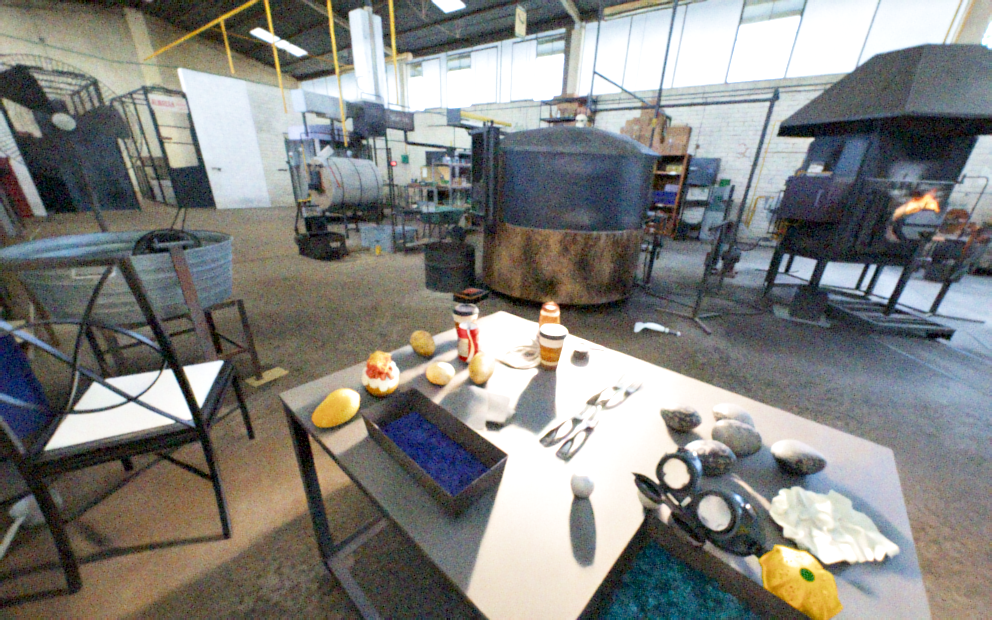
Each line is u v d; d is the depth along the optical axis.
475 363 0.928
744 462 0.719
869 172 3.281
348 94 14.882
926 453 1.802
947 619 1.102
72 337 2.539
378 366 0.835
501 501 0.608
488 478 0.603
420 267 4.788
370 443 0.722
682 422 0.771
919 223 3.132
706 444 0.686
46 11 10.958
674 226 7.814
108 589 1.077
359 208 6.648
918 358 2.836
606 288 3.355
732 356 2.723
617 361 1.093
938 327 3.119
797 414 2.064
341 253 5.214
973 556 1.298
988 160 5.842
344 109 7.241
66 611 1.020
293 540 1.242
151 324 0.962
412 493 0.615
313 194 6.323
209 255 1.751
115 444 1.055
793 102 7.002
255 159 9.956
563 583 0.490
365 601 1.008
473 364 0.928
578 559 0.522
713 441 0.694
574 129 3.102
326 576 1.138
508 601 0.466
